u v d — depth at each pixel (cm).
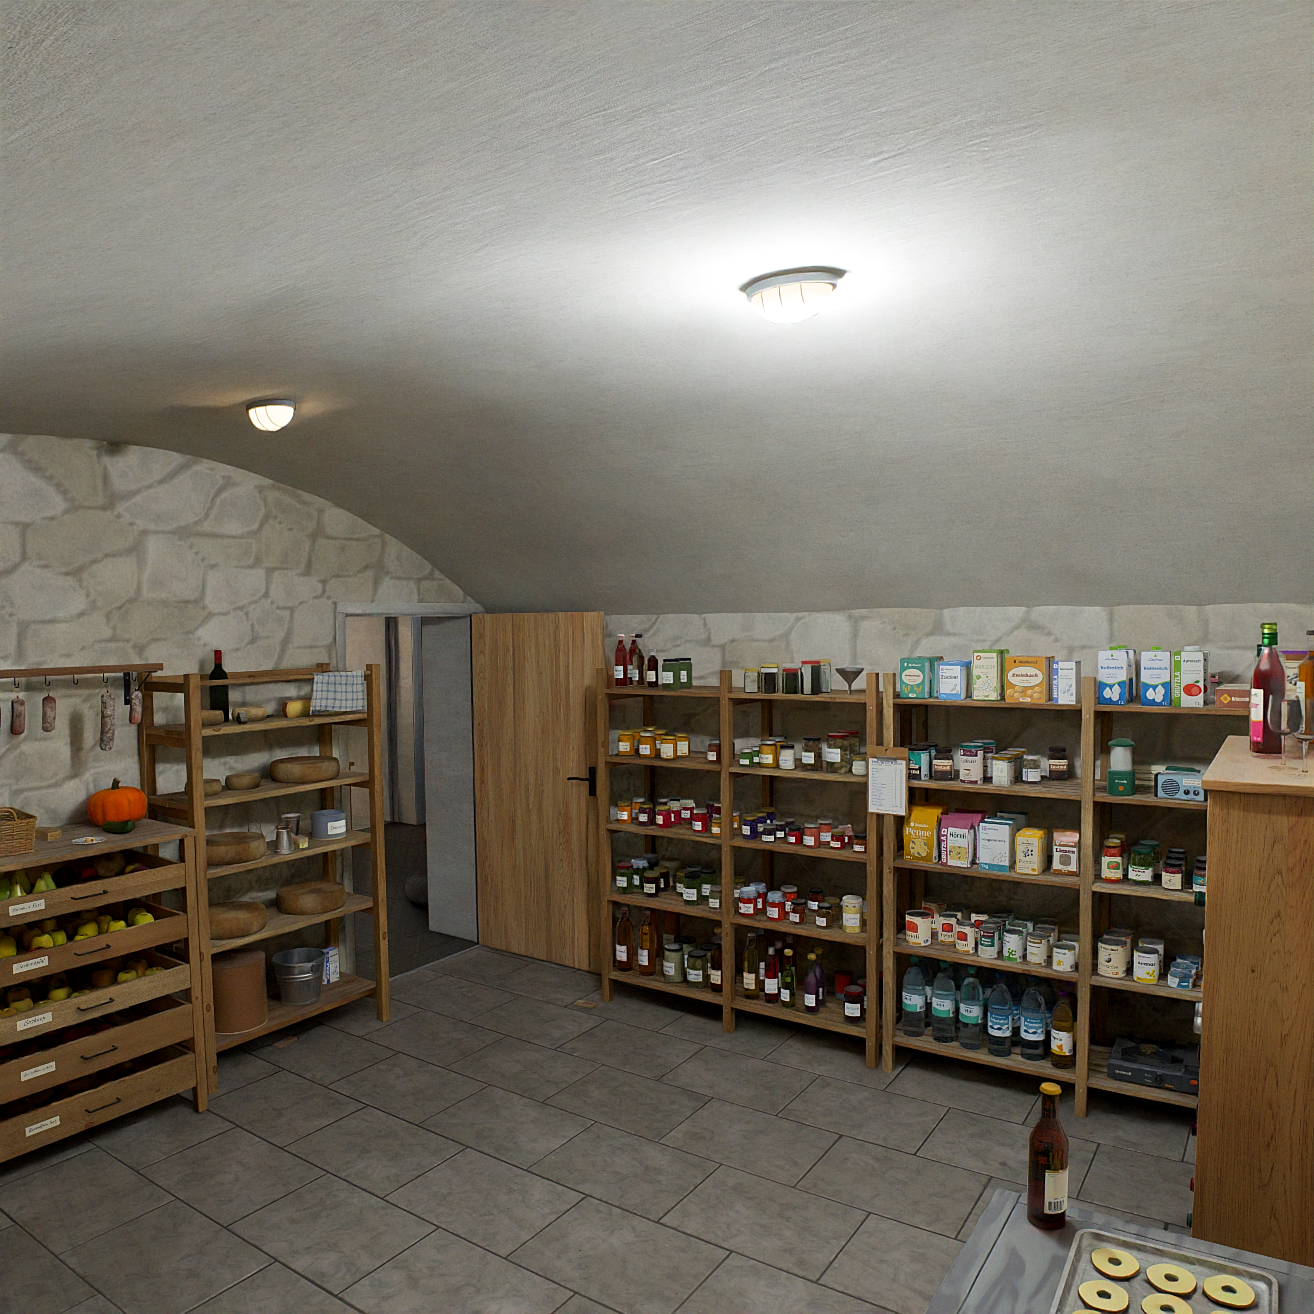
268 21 56.5
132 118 68.4
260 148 91.8
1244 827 186.3
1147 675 332.4
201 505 410.4
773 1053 405.8
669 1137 339.0
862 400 290.3
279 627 442.7
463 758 556.7
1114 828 374.9
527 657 521.0
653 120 118.2
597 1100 366.8
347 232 149.7
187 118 73.5
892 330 242.9
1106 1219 151.4
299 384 296.7
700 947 452.6
